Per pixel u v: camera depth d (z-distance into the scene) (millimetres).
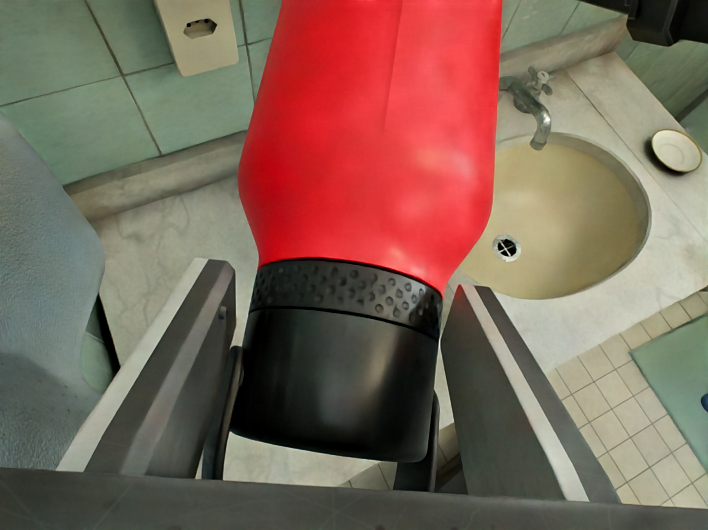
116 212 686
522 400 69
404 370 95
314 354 91
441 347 113
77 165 601
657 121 882
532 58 831
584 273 866
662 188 816
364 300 94
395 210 98
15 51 441
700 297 1702
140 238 678
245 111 652
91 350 585
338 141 95
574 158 894
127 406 58
